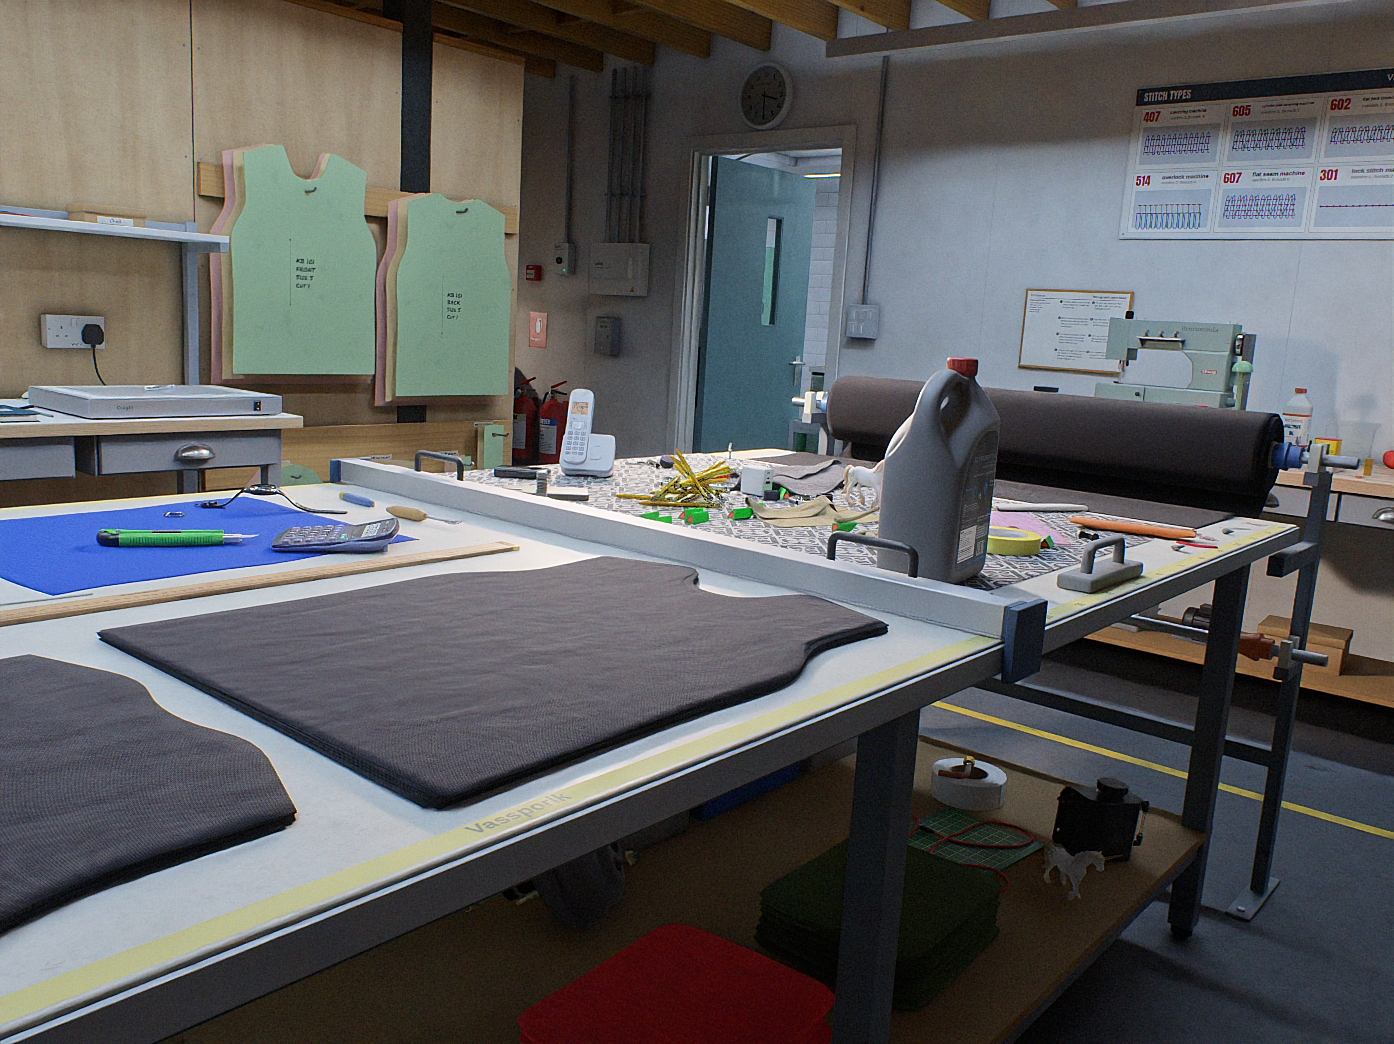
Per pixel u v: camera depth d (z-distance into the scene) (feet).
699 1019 4.664
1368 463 11.542
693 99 18.815
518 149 13.540
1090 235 14.800
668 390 19.776
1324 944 7.832
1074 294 14.974
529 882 5.977
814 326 31.462
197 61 10.554
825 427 10.571
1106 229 14.660
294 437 11.834
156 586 4.175
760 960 5.142
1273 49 13.227
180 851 2.180
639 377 20.190
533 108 21.285
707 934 5.333
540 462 21.265
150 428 8.810
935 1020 5.365
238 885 2.102
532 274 21.501
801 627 4.024
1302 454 7.826
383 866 2.204
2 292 9.632
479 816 2.448
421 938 5.796
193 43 10.502
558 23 17.537
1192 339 12.861
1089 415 8.537
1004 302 15.649
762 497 7.180
